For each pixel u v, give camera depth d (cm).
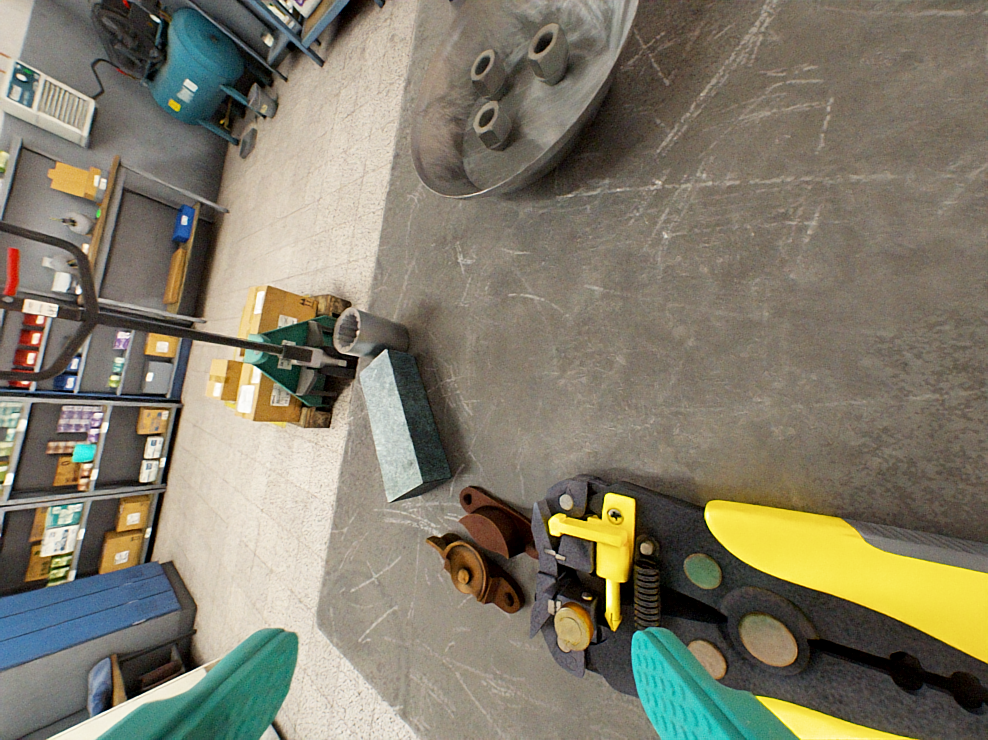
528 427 17.7
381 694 21.2
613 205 16.6
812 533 9.3
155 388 366.9
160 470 361.2
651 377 14.5
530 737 15.3
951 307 9.9
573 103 17.5
